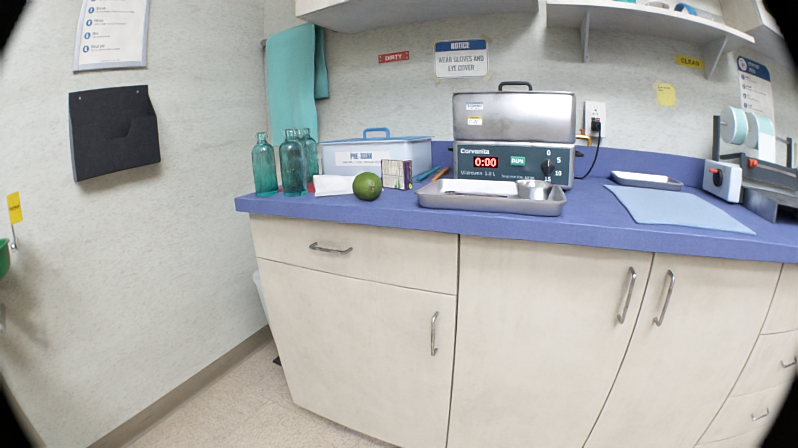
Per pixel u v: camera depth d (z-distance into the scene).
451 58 1.061
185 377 1.125
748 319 0.372
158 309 1.031
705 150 0.749
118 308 0.867
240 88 1.317
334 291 0.804
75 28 0.552
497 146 0.733
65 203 0.671
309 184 0.947
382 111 1.234
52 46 0.488
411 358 0.760
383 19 1.031
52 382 0.545
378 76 1.199
